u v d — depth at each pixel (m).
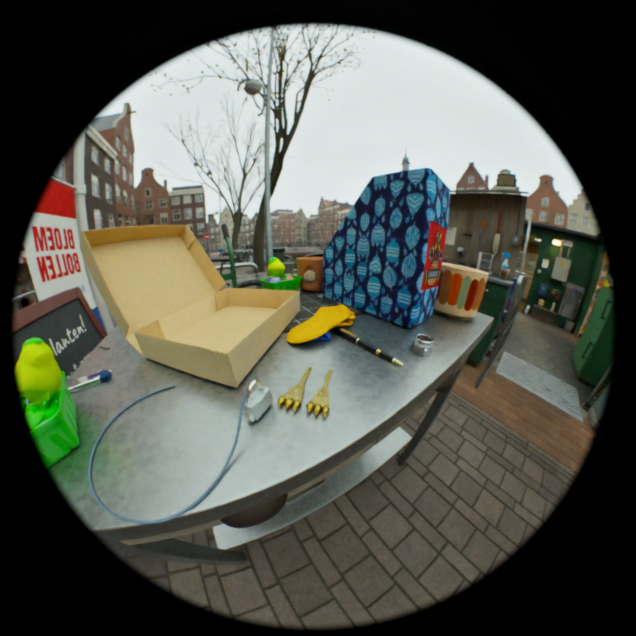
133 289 0.263
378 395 0.192
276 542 0.472
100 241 0.208
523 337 2.002
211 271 0.438
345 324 0.344
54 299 0.312
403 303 0.335
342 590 0.300
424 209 0.247
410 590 0.257
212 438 0.138
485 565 0.238
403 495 0.636
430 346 0.256
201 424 0.150
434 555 0.357
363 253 0.378
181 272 0.381
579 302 1.860
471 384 1.277
